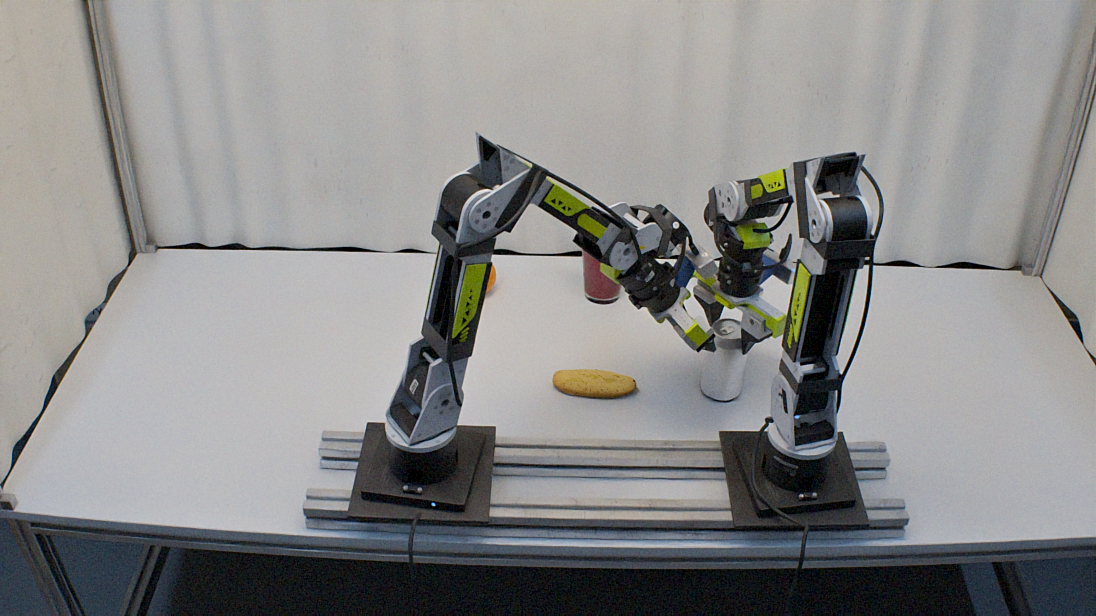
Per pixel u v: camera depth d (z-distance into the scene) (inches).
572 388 62.41
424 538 53.00
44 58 59.13
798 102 68.40
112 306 69.69
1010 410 61.72
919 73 66.95
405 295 71.35
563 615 82.38
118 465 56.60
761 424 60.75
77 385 62.40
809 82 67.50
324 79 68.79
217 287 71.84
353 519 53.11
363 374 64.13
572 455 56.15
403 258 75.27
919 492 55.86
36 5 57.32
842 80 67.77
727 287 58.01
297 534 52.95
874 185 46.64
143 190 73.51
